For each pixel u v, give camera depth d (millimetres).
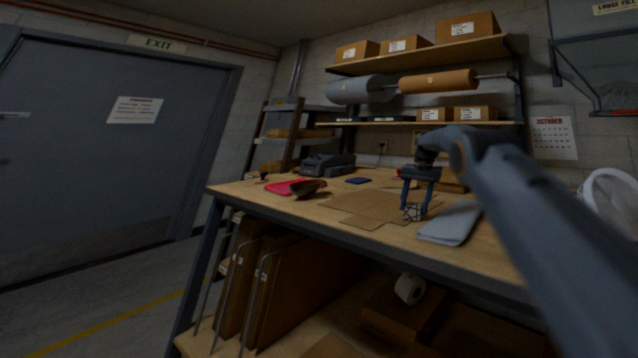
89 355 901
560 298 132
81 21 1531
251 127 2284
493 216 211
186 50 1944
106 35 1610
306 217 674
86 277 1364
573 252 147
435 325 882
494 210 211
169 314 1096
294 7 1731
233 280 914
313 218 667
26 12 1375
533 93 1176
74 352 914
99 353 909
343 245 625
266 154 2151
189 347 817
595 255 141
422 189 963
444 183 936
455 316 946
